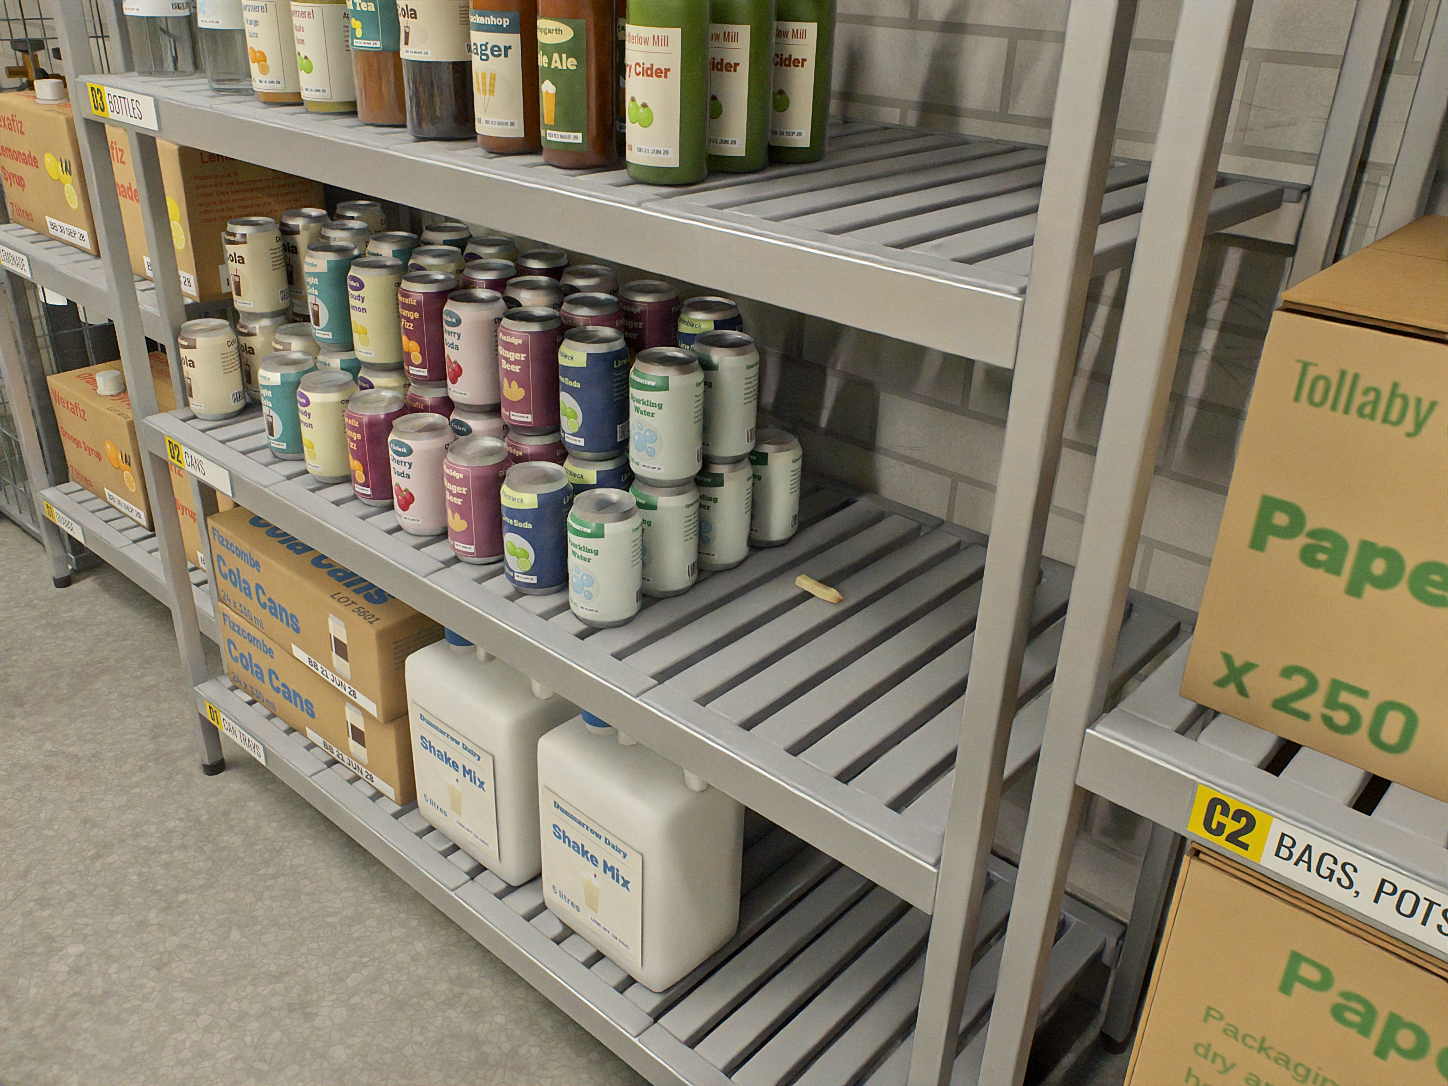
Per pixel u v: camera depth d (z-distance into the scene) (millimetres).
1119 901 1359
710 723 963
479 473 1137
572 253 1625
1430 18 904
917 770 918
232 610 1621
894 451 1369
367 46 1032
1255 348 1066
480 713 1263
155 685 1957
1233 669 704
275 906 1531
